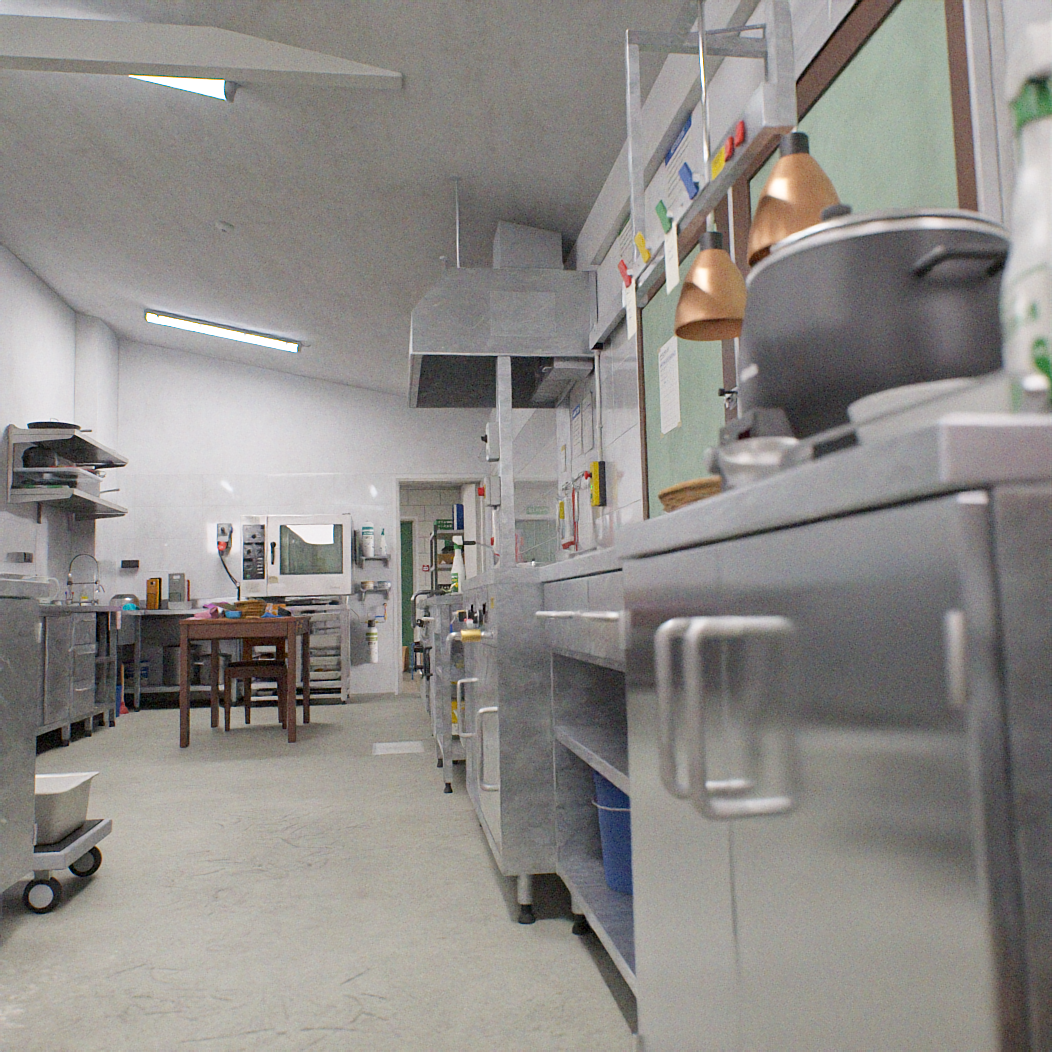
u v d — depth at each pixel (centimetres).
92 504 739.1
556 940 227.8
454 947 224.8
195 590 875.3
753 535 86.8
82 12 364.0
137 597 837.6
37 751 572.8
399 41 346.1
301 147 442.2
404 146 423.6
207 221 555.5
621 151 393.6
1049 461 52.8
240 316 741.9
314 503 897.8
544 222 475.7
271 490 893.4
